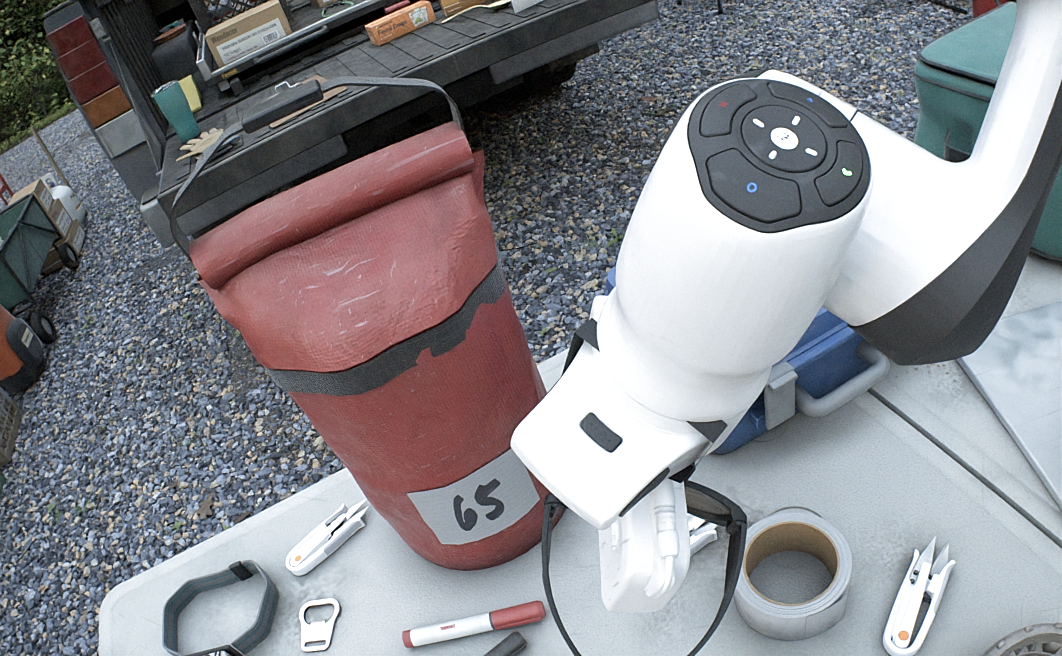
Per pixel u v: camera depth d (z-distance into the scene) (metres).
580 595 0.604
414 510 0.588
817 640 0.504
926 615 0.474
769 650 0.511
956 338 0.278
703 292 0.243
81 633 1.623
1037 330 0.644
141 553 1.801
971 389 0.635
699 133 0.233
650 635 0.554
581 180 2.735
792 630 0.497
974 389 0.634
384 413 0.514
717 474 0.663
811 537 0.546
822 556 0.549
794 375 0.594
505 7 1.992
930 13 3.194
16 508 2.139
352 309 0.475
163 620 0.666
